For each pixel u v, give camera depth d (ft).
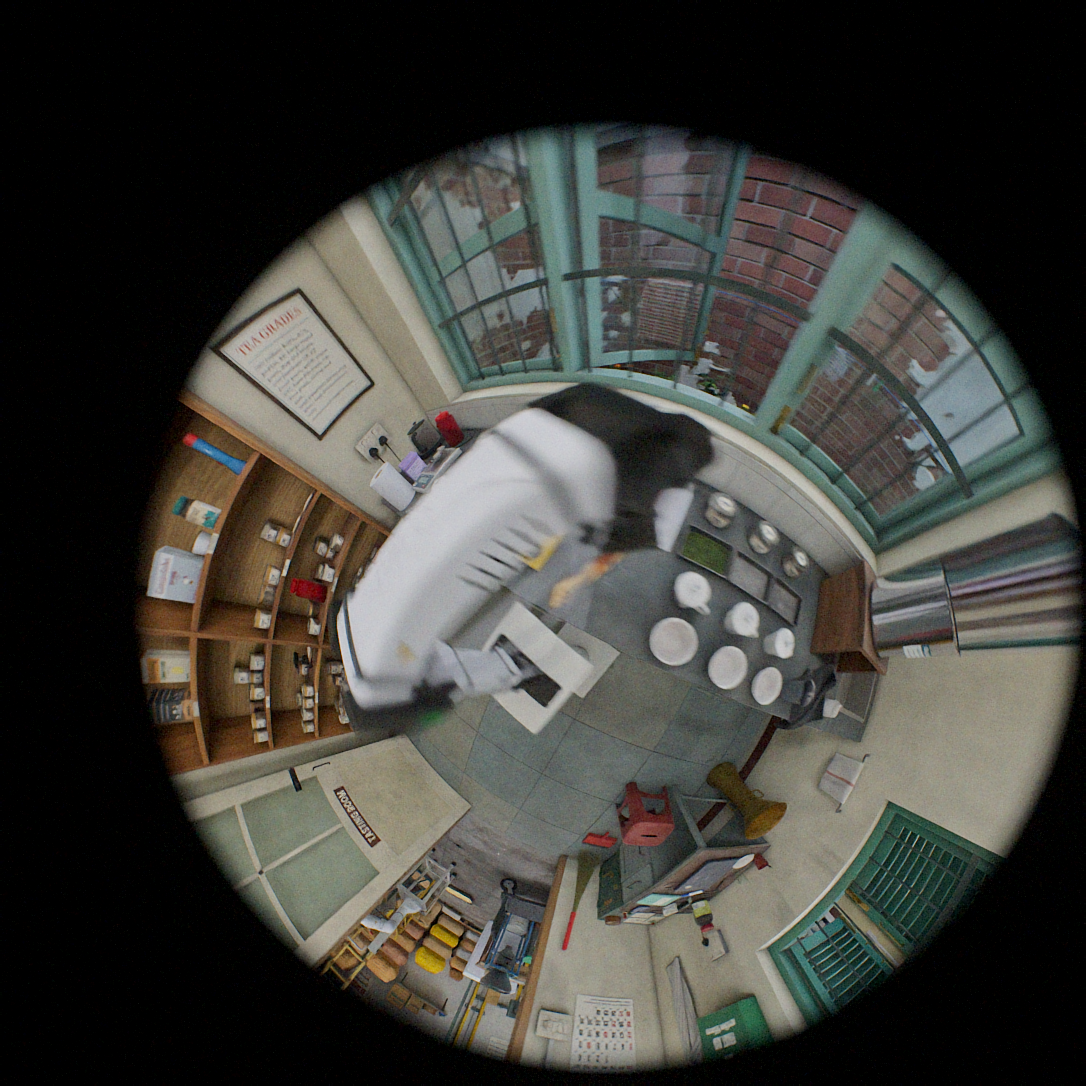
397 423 1.551
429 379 1.169
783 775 2.346
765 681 1.522
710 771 3.802
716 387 2.772
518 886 2.268
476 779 3.717
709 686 1.563
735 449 1.359
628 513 0.529
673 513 1.858
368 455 1.352
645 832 2.267
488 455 0.235
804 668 1.540
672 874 1.246
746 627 1.413
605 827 3.443
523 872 2.617
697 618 1.678
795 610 1.662
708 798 3.238
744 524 1.857
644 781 3.829
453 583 0.277
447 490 0.226
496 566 0.332
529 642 1.691
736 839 1.886
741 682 1.557
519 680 1.187
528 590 0.365
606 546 0.887
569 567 1.775
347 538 1.430
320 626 1.135
